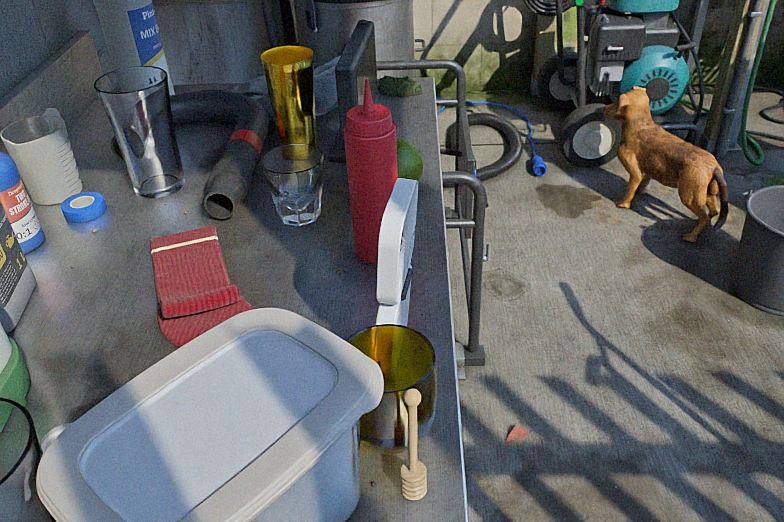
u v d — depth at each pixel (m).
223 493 0.384
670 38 2.525
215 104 1.067
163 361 0.468
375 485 0.541
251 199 0.901
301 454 0.402
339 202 0.887
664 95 2.560
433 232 0.824
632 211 2.403
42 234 0.835
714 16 3.060
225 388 0.453
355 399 0.434
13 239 0.726
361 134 0.684
